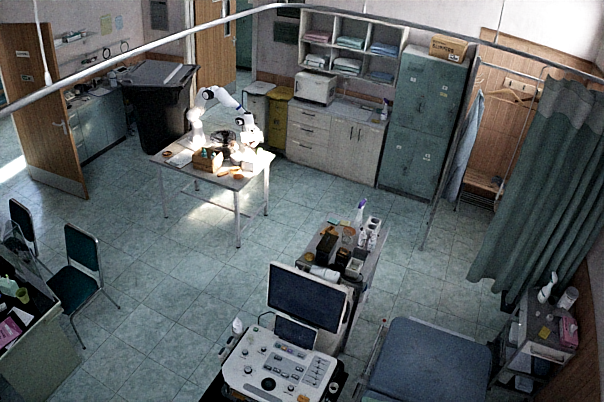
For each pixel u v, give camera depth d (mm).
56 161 4332
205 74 6167
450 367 2241
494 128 4260
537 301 2541
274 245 4083
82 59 4944
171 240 4059
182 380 2838
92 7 4752
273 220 4394
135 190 4708
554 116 2313
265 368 2079
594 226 2436
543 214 2692
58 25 4377
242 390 1969
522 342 2339
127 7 5318
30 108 3997
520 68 3764
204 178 3637
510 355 2616
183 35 1913
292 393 1967
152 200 4569
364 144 4642
